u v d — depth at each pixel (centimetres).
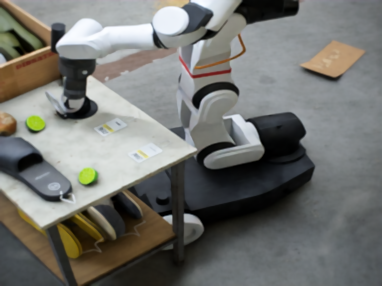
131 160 173.7
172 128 261.4
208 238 242.6
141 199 232.3
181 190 192.9
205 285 227.8
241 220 248.7
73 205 162.6
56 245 172.5
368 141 279.4
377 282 228.5
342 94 301.1
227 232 244.6
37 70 188.9
